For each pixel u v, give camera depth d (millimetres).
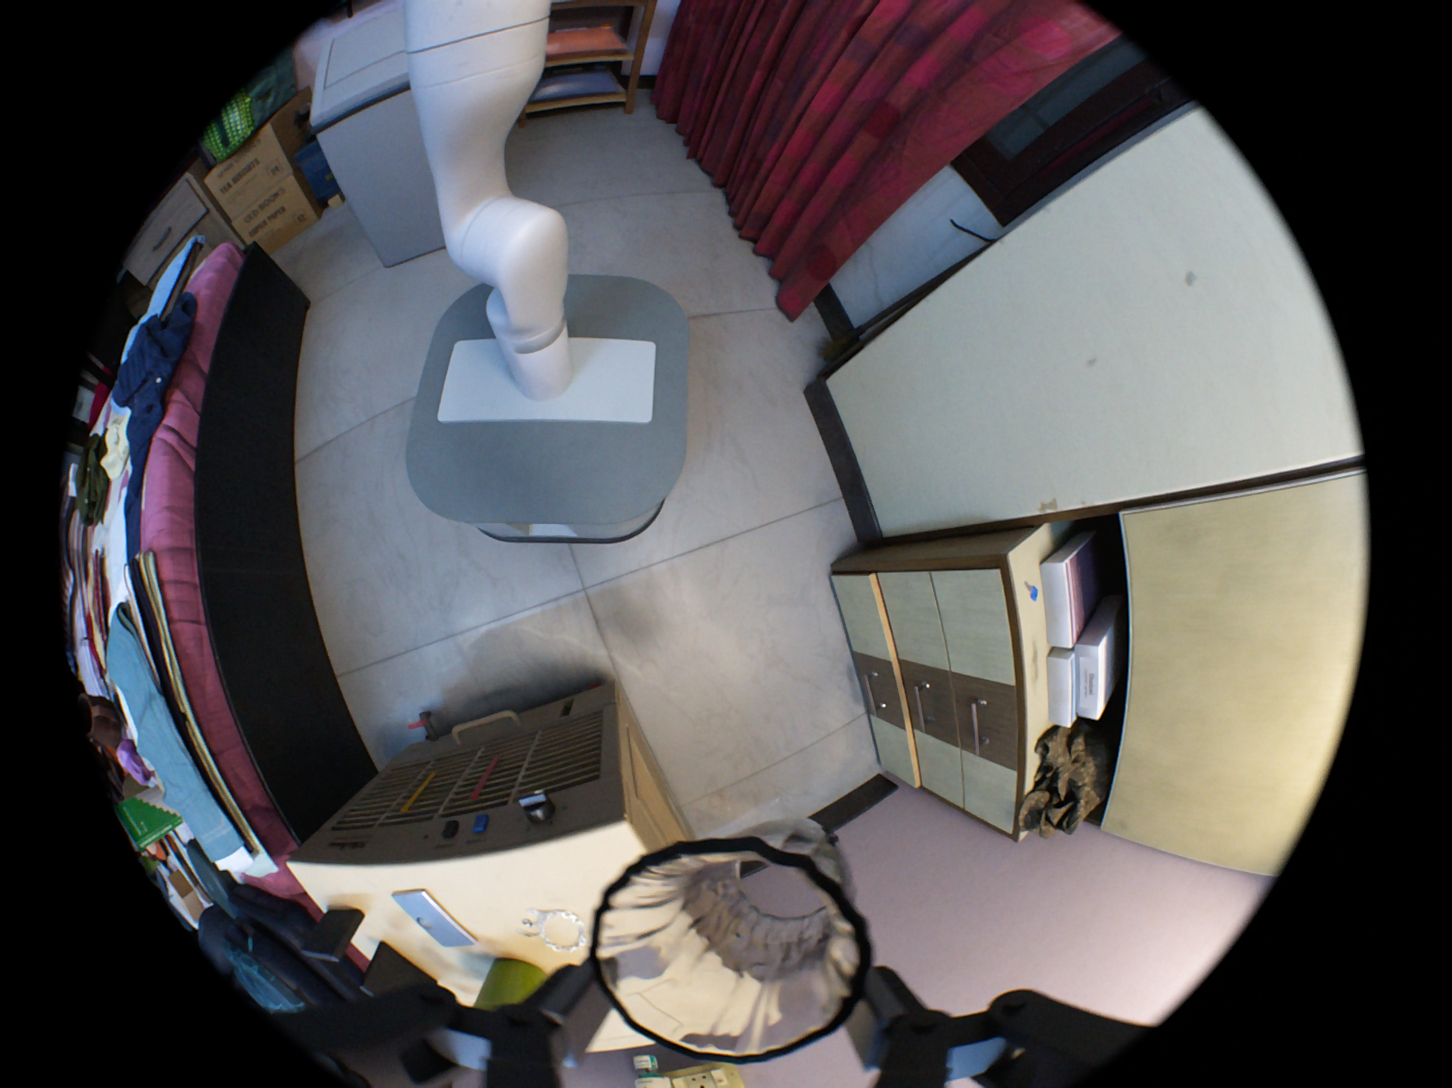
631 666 827
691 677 860
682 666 857
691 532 887
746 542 919
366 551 676
